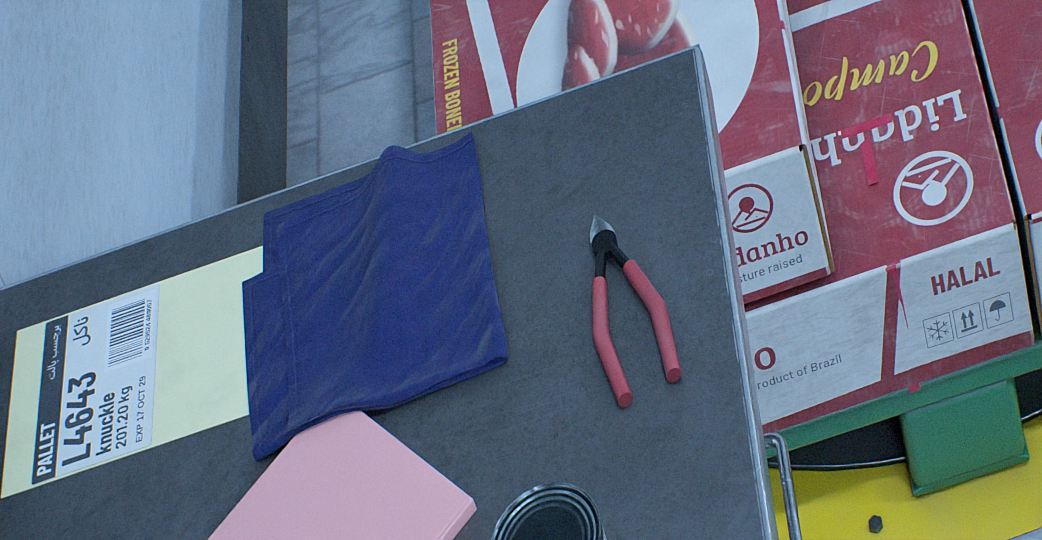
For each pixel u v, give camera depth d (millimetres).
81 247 2474
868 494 2769
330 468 1820
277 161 3366
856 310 2548
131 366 1959
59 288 2041
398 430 1837
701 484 1724
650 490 1734
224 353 1938
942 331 2579
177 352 1954
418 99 3418
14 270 2271
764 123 2452
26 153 2367
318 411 1844
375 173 1989
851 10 2760
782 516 2792
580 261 1886
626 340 1825
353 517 1785
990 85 2631
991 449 2707
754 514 1695
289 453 1841
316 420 1847
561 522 1700
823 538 2764
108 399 1945
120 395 1943
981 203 2534
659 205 1897
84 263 2050
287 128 3462
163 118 2860
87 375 1968
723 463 1730
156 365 1952
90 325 2002
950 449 2700
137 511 1865
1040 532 2698
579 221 1912
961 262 2525
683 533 1703
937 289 2543
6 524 1897
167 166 2837
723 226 1866
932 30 2703
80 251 2469
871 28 2733
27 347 2008
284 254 1980
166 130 2862
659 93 1971
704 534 1698
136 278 2021
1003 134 2584
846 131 2651
